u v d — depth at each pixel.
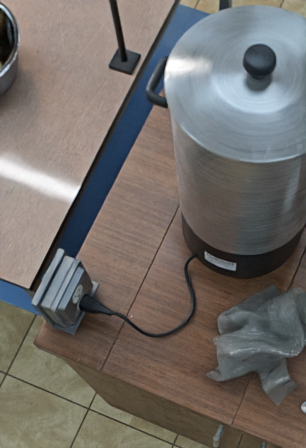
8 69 1.363
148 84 0.841
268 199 0.856
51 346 1.141
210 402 1.122
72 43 1.482
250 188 0.823
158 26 1.493
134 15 1.500
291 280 1.171
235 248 1.019
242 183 0.812
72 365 1.372
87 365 1.134
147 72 2.028
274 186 0.823
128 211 1.198
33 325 2.084
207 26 0.788
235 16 0.791
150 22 1.496
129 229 1.190
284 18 0.791
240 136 0.752
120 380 1.131
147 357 1.138
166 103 0.837
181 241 1.186
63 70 1.466
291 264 1.177
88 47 1.480
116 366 1.134
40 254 1.368
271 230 0.961
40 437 2.007
